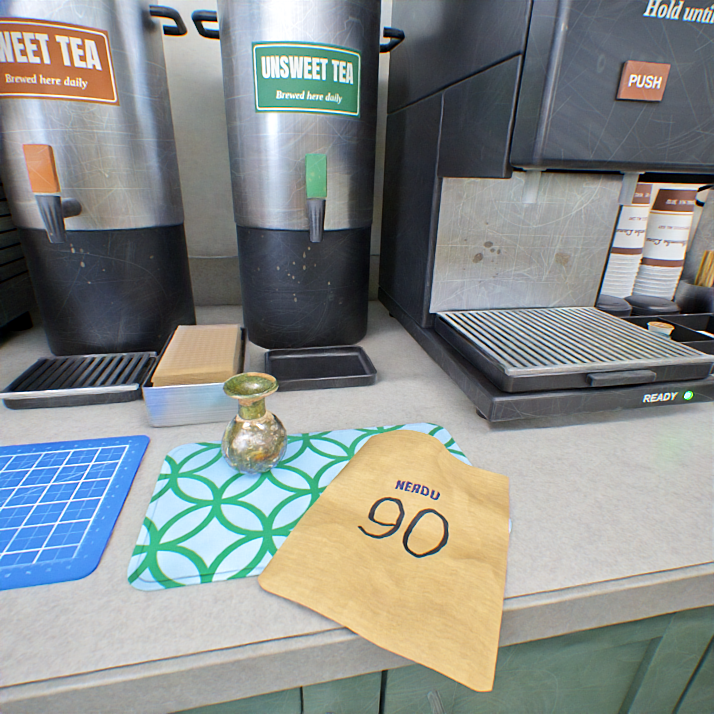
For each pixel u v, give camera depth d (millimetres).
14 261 667
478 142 445
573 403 467
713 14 337
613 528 349
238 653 251
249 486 382
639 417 515
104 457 413
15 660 244
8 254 652
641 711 423
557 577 305
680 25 336
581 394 465
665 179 549
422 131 596
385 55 800
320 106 540
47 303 590
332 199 590
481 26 427
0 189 642
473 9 440
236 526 338
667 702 427
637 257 826
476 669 244
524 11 358
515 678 369
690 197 812
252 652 252
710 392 502
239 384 387
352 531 327
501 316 615
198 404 465
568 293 665
